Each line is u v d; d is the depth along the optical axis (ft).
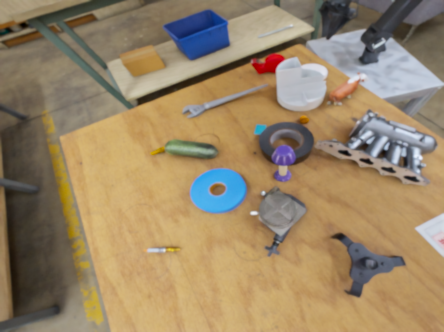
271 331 1.342
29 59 7.790
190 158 2.025
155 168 2.006
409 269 1.434
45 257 4.235
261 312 1.394
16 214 4.755
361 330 1.304
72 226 4.497
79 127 5.884
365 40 2.433
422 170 1.763
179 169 1.977
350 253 1.373
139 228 1.740
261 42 5.991
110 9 8.625
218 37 5.617
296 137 1.963
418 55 6.086
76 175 2.048
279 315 1.377
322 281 1.446
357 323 1.322
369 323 1.317
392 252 1.492
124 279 1.565
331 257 1.511
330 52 2.903
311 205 1.704
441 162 1.782
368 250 1.372
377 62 2.718
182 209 1.785
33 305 3.839
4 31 8.031
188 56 5.708
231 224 1.688
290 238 1.598
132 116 2.365
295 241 1.584
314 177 1.818
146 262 1.608
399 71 2.613
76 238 4.363
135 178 1.973
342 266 1.478
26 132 5.974
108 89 4.891
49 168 5.291
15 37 8.166
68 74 7.128
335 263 1.491
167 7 8.795
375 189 1.720
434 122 4.944
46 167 5.315
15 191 5.053
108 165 2.071
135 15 8.701
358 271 1.321
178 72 5.666
